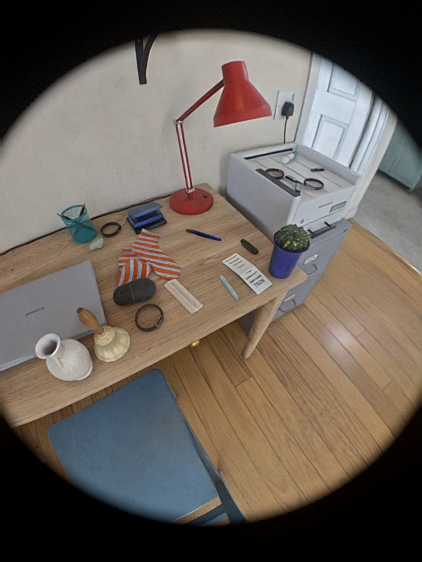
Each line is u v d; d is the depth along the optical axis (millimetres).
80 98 515
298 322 1336
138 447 586
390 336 1265
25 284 552
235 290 575
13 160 525
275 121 885
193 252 662
